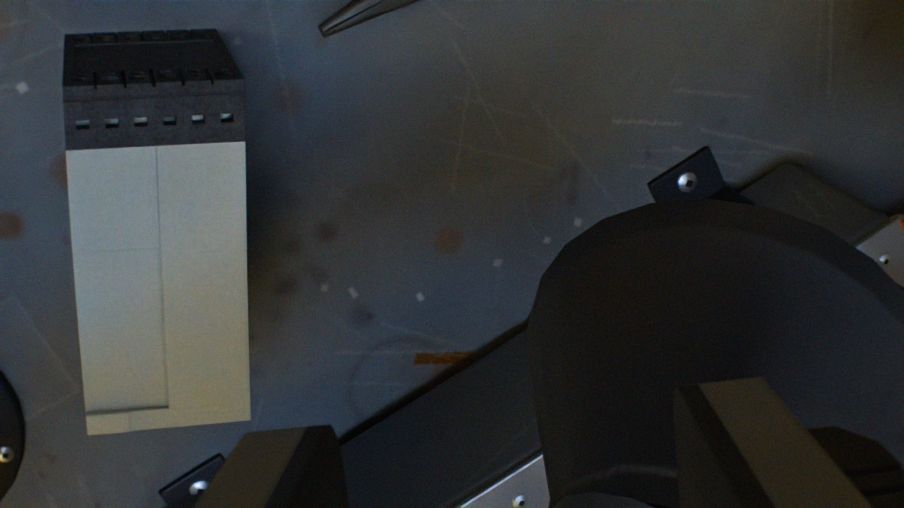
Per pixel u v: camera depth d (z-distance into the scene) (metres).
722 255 0.217
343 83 0.436
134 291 0.363
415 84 0.444
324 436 0.092
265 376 0.470
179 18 0.410
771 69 0.485
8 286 0.427
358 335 0.475
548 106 0.462
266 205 0.445
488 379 0.469
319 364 0.475
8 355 0.436
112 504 0.471
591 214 0.485
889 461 0.081
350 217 0.456
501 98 0.456
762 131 0.494
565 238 0.486
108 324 0.364
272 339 0.465
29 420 0.448
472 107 0.454
